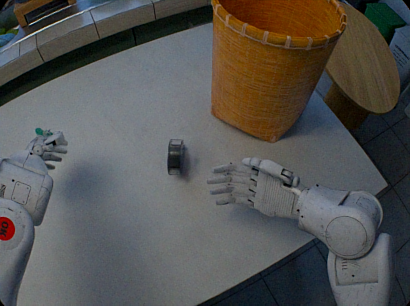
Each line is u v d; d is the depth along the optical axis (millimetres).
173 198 615
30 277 515
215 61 562
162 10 863
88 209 598
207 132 698
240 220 592
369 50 1445
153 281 529
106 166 650
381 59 1413
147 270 539
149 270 539
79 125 707
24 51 730
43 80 881
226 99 602
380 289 309
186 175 642
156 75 791
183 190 624
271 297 1217
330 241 355
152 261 548
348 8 1670
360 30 1542
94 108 734
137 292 517
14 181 316
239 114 610
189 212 600
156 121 713
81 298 504
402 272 1232
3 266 249
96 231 575
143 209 602
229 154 669
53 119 717
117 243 564
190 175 642
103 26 805
